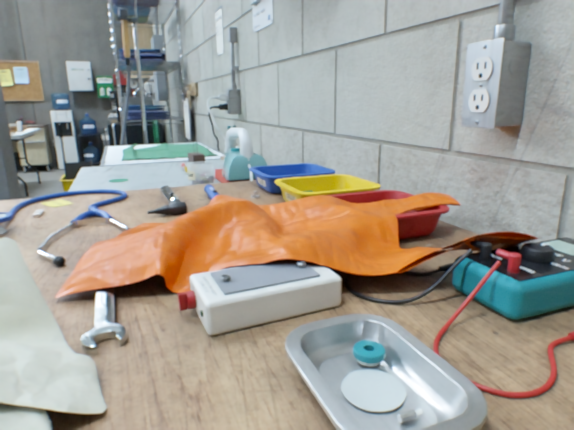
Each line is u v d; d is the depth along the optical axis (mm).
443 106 682
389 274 463
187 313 383
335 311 384
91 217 706
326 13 1014
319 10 1046
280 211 627
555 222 523
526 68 532
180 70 3352
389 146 831
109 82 7375
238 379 292
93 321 371
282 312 366
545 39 510
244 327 354
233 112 1803
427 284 438
